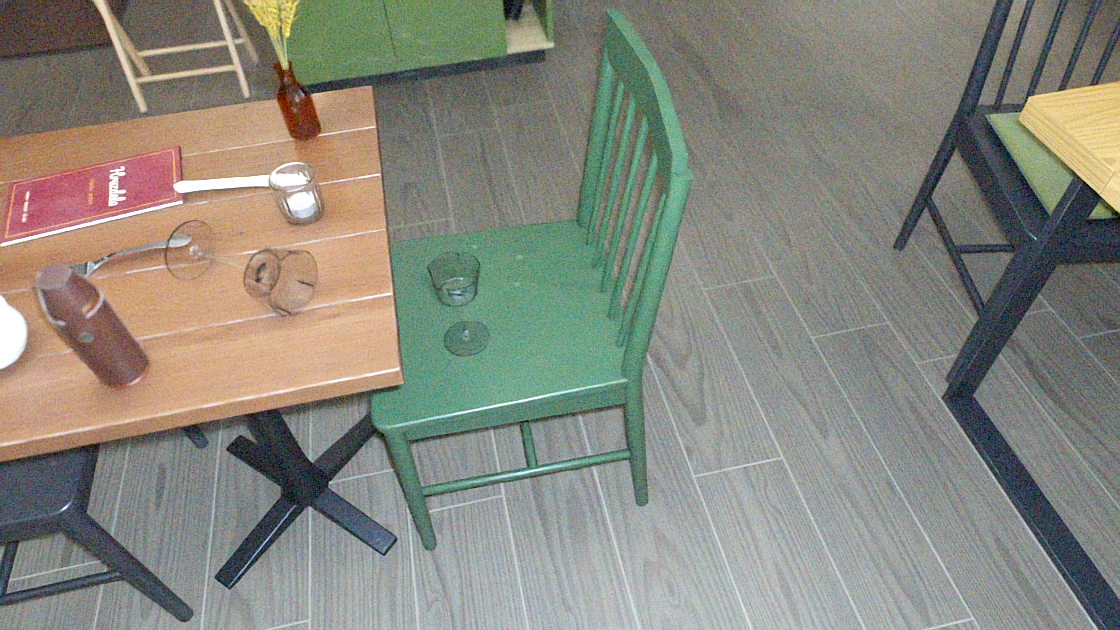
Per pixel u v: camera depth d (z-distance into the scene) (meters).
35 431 0.844
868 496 1.563
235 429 1.726
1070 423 1.661
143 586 1.313
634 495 1.583
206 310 0.956
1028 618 1.395
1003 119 1.598
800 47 2.714
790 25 2.817
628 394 1.250
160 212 1.084
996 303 1.539
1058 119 1.128
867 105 2.467
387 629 1.421
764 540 1.509
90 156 1.178
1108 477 1.574
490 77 2.658
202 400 0.864
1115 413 1.674
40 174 1.152
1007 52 2.642
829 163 2.279
